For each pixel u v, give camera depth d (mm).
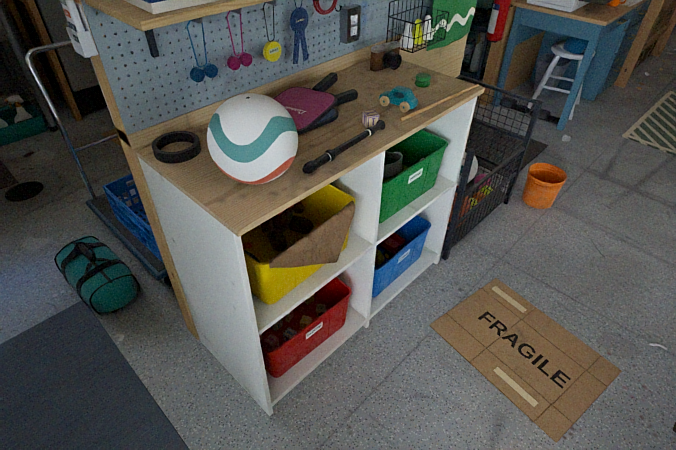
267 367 1566
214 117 953
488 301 1947
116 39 1034
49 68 3225
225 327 1404
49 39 2803
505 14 2921
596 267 2121
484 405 1590
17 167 2710
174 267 1502
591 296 1983
